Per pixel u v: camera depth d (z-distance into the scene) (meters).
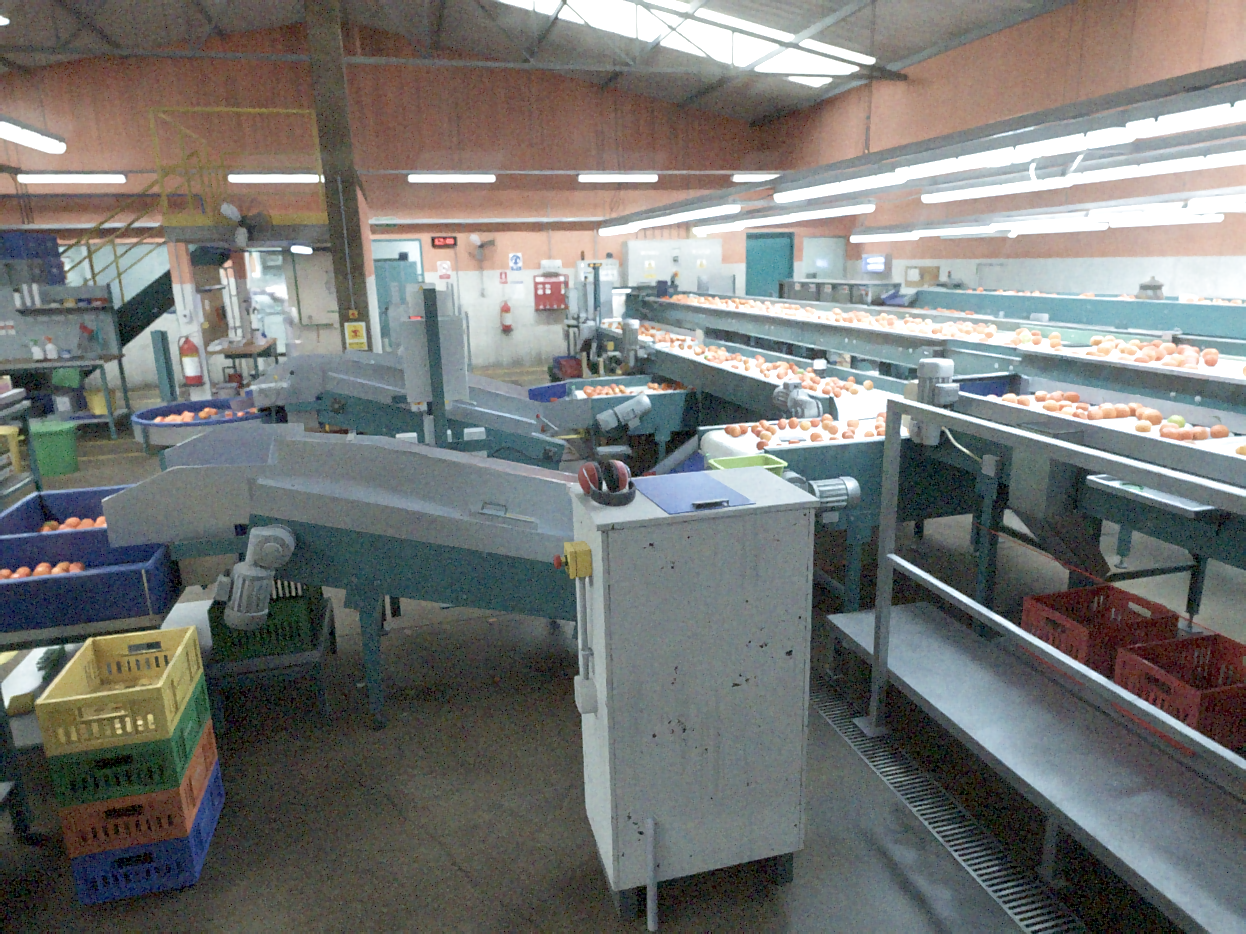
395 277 16.675
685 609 2.002
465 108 16.708
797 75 12.614
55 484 6.906
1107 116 2.633
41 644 2.663
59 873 2.426
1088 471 2.656
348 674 3.563
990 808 2.602
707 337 7.572
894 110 13.498
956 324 5.036
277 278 16.204
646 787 2.092
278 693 3.420
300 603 3.146
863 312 6.104
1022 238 10.988
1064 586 4.291
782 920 2.186
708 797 2.150
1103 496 2.606
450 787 2.777
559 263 13.603
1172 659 2.694
